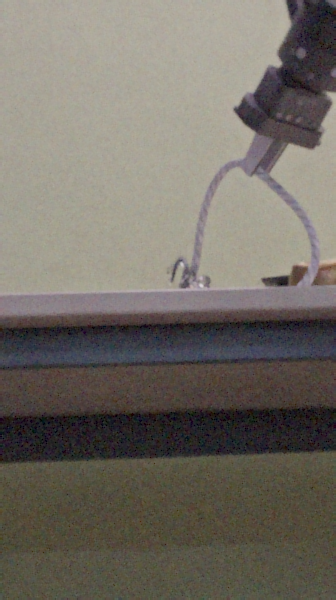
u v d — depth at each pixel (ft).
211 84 7.486
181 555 6.911
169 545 6.918
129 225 7.273
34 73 7.421
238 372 5.888
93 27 7.507
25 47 7.450
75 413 6.666
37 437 6.694
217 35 7.553
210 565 6.911
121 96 7.431
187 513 6.960
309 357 4.995
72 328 4.948
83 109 7.397
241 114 5.358
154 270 7.229
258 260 7.285
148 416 6.759
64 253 7.212
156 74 7.474
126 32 7.515
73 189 7.293
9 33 7.461
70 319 4.849
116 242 7.247
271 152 5.523
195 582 6.887
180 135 7.407
